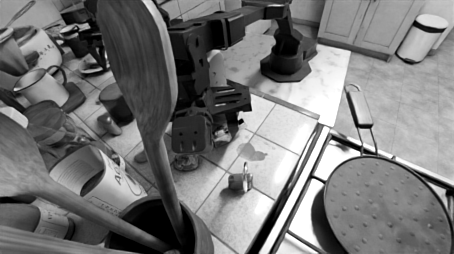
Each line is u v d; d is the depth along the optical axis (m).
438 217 0.274
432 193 0.297
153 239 0.240
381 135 1.362
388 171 0.332
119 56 0.109
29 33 0.598
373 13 1.643
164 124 0.107
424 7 1.669
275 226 0.334
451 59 1.803
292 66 0.718
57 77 0.697
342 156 0.407
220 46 0.267
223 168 0.386
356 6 1.695
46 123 0.344
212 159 0.400
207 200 0.348
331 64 0.775
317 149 0.418
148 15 0.075
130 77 0.117
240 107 0.307
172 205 0.185
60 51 0.735
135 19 0.089
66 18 0.395
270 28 2.556
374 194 0.312
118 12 0.090
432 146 1.251
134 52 0.106
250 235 0.303
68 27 0.849
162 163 0.142
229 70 0.820
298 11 2.456
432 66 1.766
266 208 0.327
